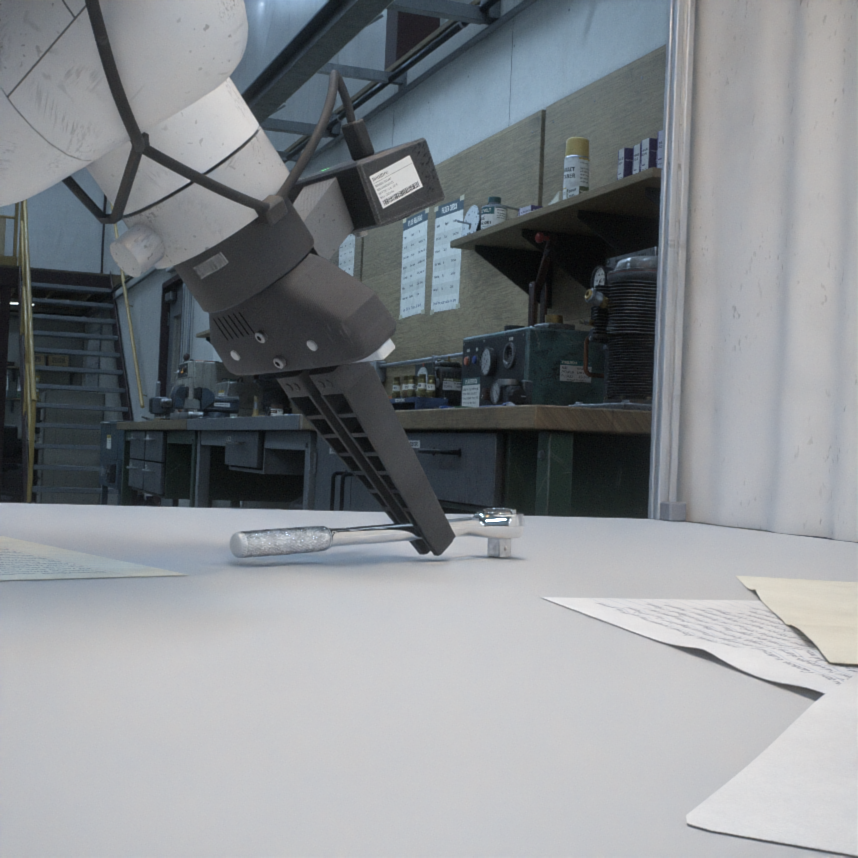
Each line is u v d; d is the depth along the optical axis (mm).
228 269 581
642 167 3059
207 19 460
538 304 4089
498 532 698
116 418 13524
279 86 5067
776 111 1155
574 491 2602
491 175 4489
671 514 1231
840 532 1032
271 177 578
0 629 376
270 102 5310
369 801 209
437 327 4905
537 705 296
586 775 232
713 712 296
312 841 187
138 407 12105
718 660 375
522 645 388
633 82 3587
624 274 2584
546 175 4078
